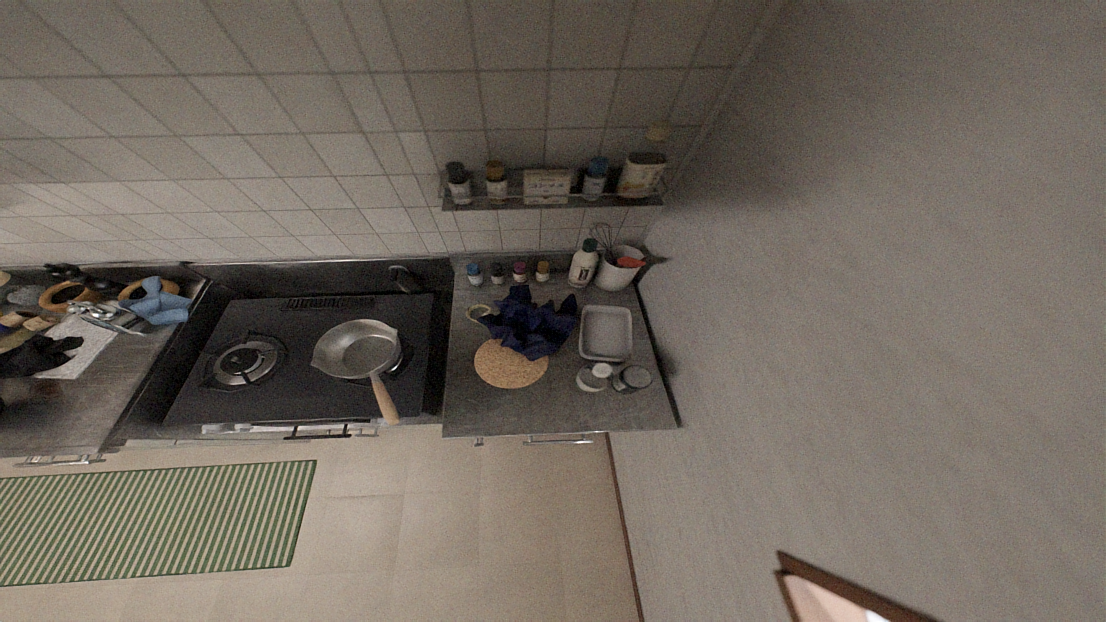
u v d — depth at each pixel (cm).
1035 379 23.3
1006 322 24.5
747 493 55.1
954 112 26.7
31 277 93.8
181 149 58.5
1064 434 22.1
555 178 60.6
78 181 64.5
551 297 95.7
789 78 42.1
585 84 50.6
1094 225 20.5
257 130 55.6
